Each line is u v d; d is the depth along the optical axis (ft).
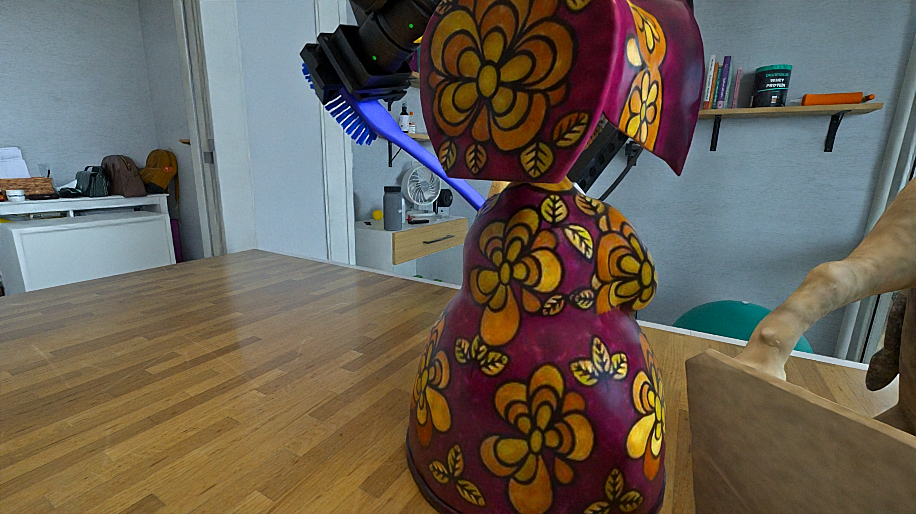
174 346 1.745
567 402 0.833
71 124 9.877
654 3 0.869
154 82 10.935
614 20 0.647
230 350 1.720
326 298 2.379
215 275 2.791
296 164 5.663
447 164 0.906
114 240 8.296
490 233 0.929
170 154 10.922
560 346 0.860
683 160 0.919
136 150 11.061
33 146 9.377
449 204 9.421
